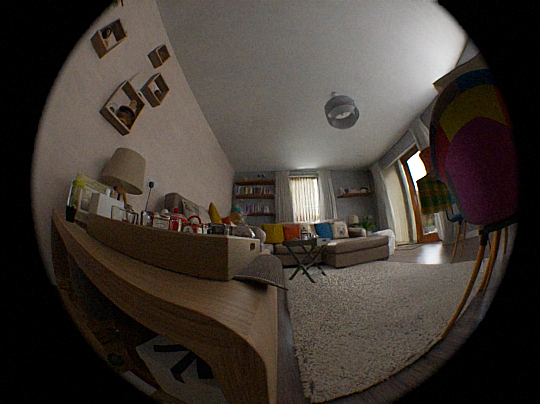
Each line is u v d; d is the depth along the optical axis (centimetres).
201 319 6.9
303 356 31.0
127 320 12.8
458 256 57.9
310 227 309.2
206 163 240.1
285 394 11.7
